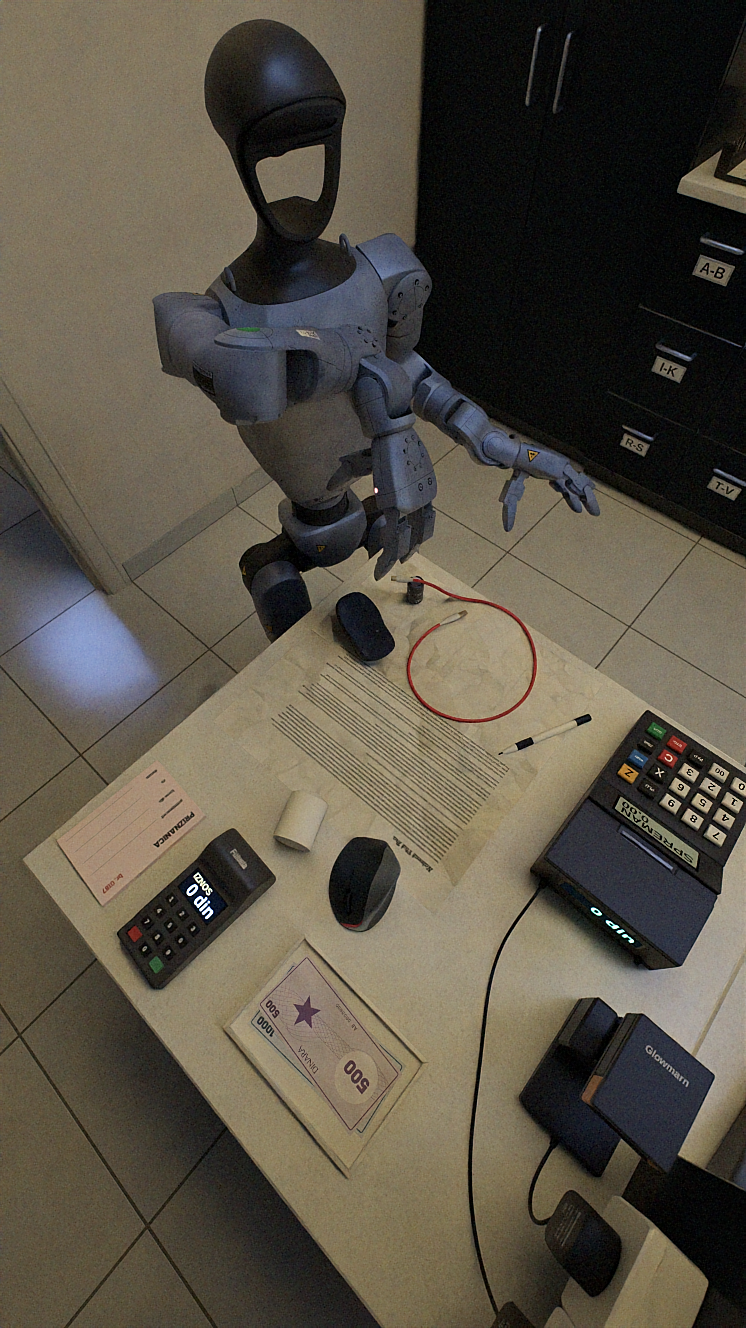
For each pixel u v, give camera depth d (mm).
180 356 546
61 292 1247
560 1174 552
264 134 511
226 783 753
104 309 1333
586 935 657
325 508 926
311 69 491
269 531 1974
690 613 1783
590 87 1365
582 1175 551
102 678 1684
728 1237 398
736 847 705
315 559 990
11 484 2104
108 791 749
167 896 649
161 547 1877
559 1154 559
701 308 1480
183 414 1659
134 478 1659
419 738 782
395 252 701
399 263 697
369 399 592
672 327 1554
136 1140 1145
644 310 1574
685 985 631
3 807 1491
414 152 1744
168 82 1175
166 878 693
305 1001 622
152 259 1350
